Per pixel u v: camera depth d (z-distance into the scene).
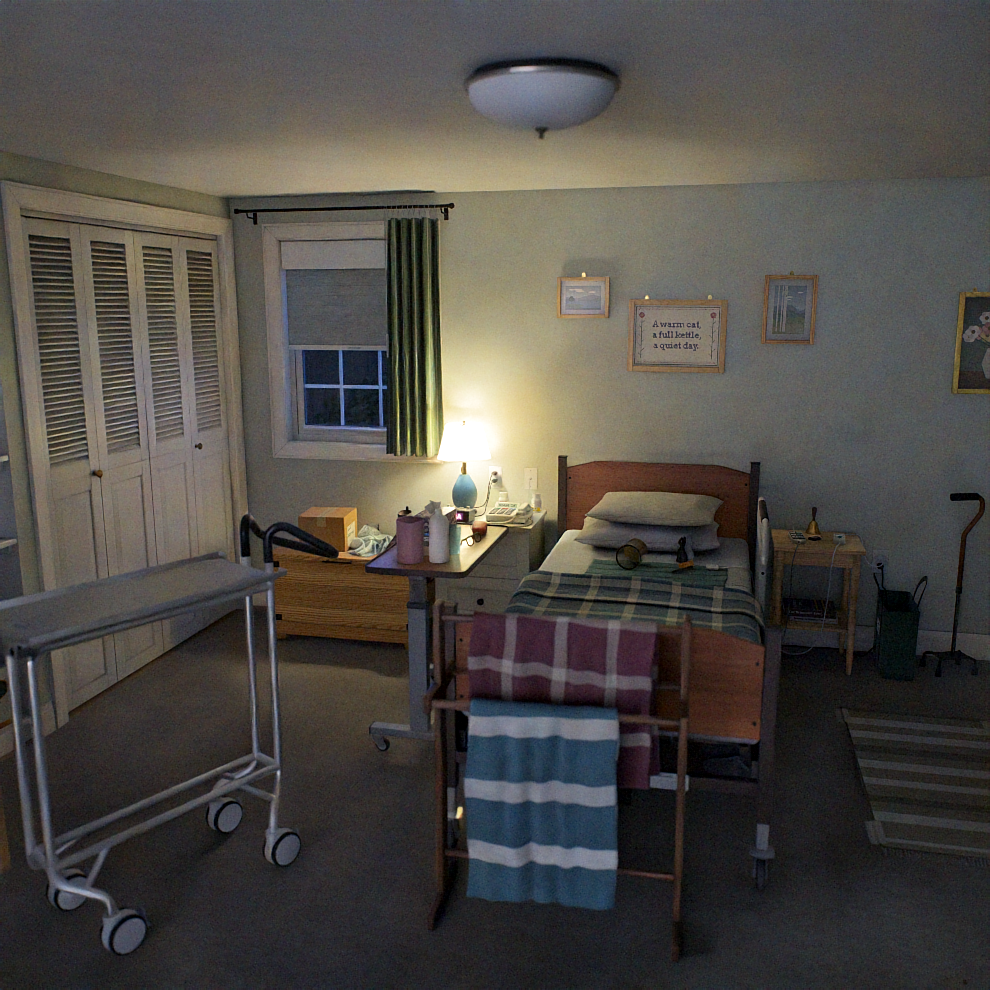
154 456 4.536
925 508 4.547
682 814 2.528
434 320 4.869
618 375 4.762
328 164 3.826
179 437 4.744
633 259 4.639
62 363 3.882
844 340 4.488
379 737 3.661
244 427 5.292
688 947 2.556
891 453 4.535
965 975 2.447
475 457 4.730
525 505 4.722
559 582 3.818
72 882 2.697
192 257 4.828
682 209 4.543
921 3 1.788
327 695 4.209
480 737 2.486
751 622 3.377
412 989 2.402
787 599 4.631
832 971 2.463
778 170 4.030
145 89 2.487
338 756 3.641
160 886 2.830
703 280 4.583
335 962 2.501
